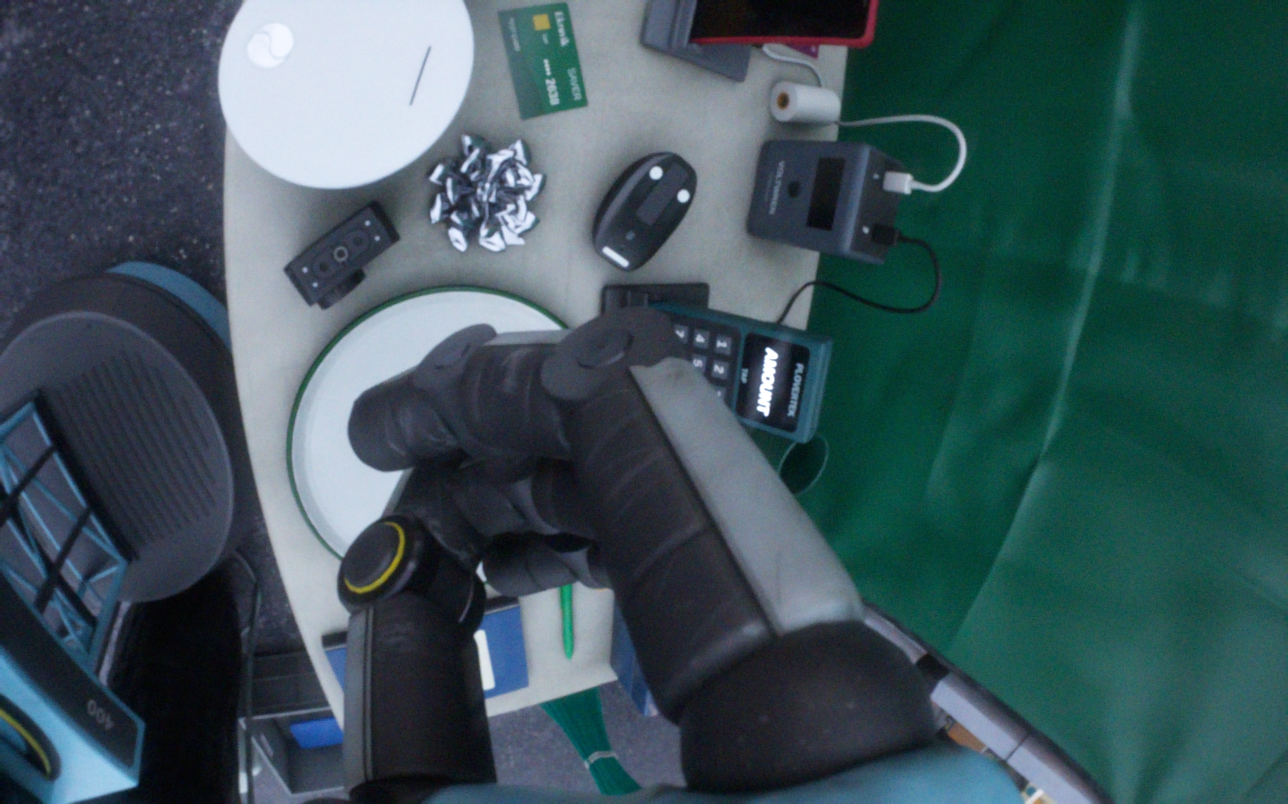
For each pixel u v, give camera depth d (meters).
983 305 0.504
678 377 0.073
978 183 0.480
